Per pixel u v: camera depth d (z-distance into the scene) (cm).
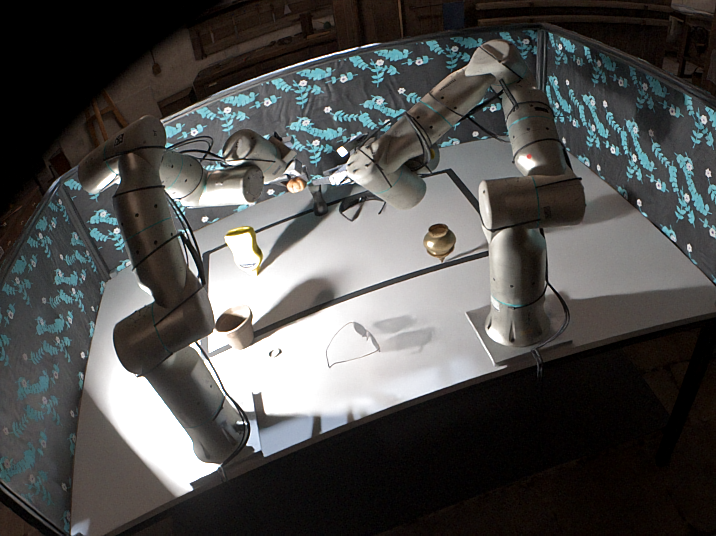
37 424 99.0
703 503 211.2
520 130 92.4
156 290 76.2
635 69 118.6
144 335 78.7
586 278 141.8
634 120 134.4
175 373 89.9
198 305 81.3
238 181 92.9
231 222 161.6
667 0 261.1
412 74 144.6
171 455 116.3
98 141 214.5
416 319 133.9
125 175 60.8
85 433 120.1
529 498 210.8
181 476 113.7
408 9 227.4
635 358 242.5
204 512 180.4
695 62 394.5
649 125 129.5
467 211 156.8
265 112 133.3
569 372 207.8
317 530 178.1
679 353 244.9
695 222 137.2
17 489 86.0
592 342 131.1
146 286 75.1
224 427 109.6
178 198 87.5
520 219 95.9
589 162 171.3
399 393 123.3
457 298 137.4
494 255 106.6
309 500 182.8
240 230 127.9
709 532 206.6
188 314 80.9
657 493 212.7
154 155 62.1
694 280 143.6
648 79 116.6
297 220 158.3
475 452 191.5
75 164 217.9
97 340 137.1
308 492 184.2
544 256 108.7
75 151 207.5
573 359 135.8
